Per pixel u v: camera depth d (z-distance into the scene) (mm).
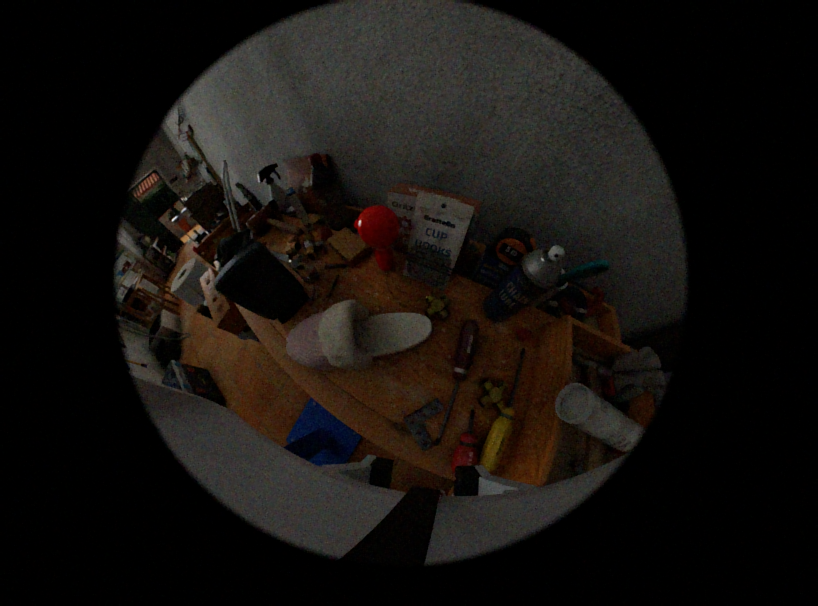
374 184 416
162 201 2067
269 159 497
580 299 249
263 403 780
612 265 204
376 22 86
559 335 180
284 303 257
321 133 327
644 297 173
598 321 262
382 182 398
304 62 158
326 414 776
